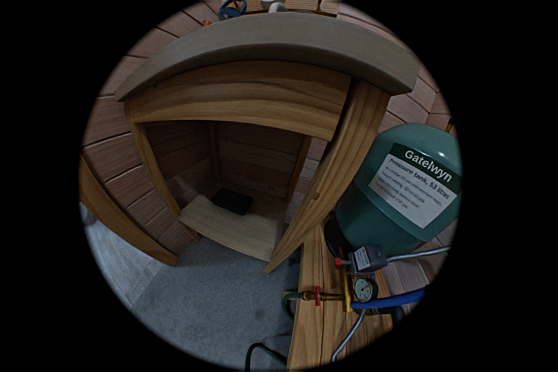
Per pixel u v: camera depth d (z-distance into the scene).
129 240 0.190
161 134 0.280
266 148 0.547
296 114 0.087
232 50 0.051
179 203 0.449
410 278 0.157
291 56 0.055
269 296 0.400
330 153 0.105
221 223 0.437
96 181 0.097
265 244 0.394
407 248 0.147
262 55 0.059
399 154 0.160
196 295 0.325
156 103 0.107
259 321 0.288
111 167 0.139
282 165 0.574
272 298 0.393
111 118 0.106
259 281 0.464
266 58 0.063
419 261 0.157
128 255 0.308
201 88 0.088
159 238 0.335
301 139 0.473
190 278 0.384
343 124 0.082
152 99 0.104
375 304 0.103
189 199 0.518
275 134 0.491
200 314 0.256
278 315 0.320
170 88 0.091
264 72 0.071
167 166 0.345
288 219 0.814
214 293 0.361
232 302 0.346
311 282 0.290
